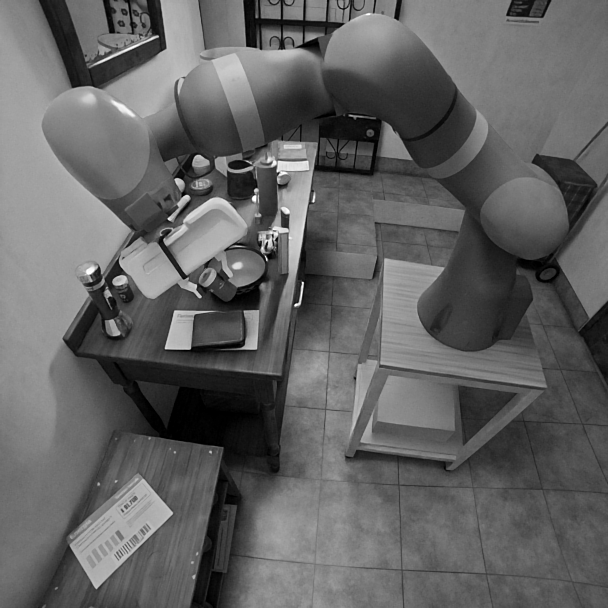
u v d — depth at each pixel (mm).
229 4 1797
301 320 1824
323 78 491
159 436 1152
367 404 1008
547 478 1312
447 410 1245
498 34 1806
